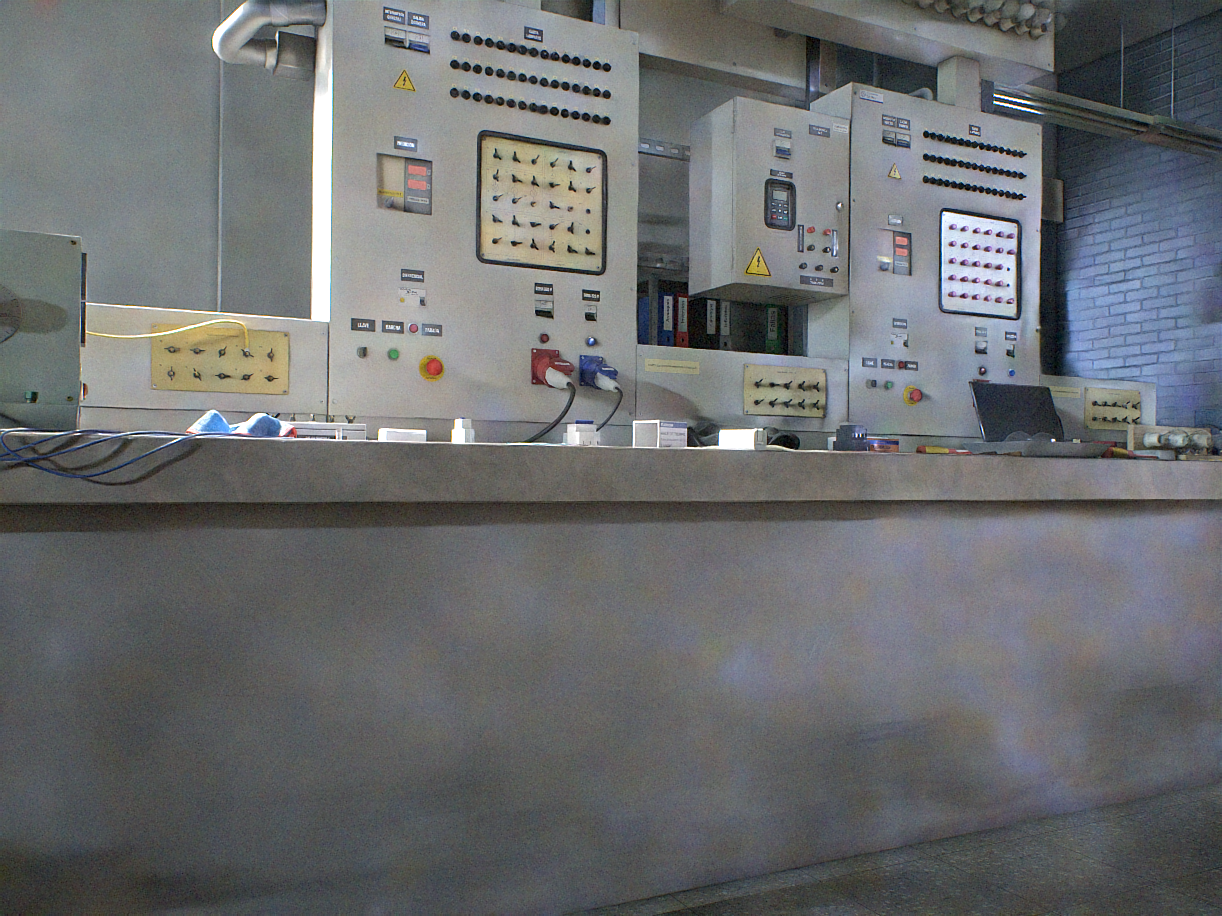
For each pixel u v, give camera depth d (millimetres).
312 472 1593
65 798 1502
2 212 4599
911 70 7009
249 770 1618
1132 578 2562
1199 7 6530
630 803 1924
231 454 1539
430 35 2470
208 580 1590
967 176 3261
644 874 1938
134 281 4841
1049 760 2430
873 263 3088
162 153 4895
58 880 1498
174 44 4918
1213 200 6577
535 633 1837
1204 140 5359
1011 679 2373
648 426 2158
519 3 2577
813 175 2986
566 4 2909
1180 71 6787
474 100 2520
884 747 2202
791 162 2951
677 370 2780
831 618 2137
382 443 1642
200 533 1585
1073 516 2466
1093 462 2395
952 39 3164
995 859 2159
